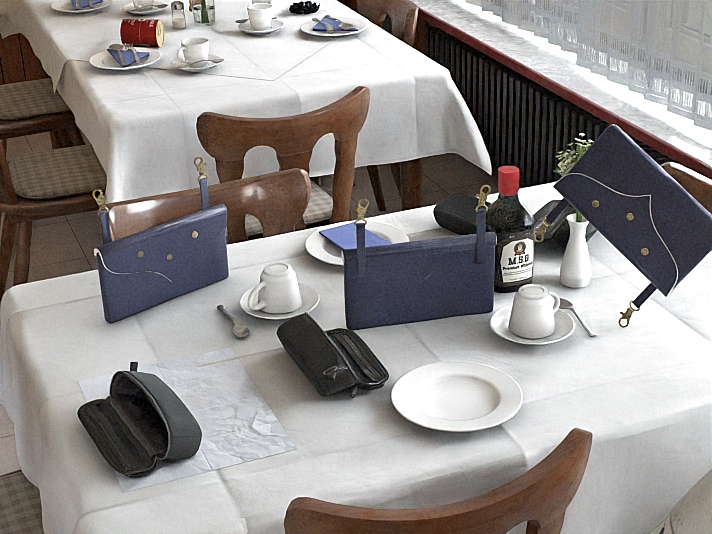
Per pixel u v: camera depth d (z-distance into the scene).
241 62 3.624
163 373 2.079
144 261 2.231
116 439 1.879
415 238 2.520
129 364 2.110
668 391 1.984
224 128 3.024
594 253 2.435
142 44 3.766
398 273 2.157
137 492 1.788
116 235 2.541
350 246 2.438
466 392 1.984
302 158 3.121
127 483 1.807
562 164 2.203
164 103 3.321
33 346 2.174
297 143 3.084
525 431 1.896
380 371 2.027
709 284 2.305
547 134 4.118
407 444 1.875
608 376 2.029
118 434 1.897
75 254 4.275
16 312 2.289
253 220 3.298
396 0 4.048
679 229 2.081
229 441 1.895
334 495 1.769
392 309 2.185
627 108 3.627
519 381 2.024
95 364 2.113
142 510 1.750
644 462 1.944
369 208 4.547
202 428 1.928
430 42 4.804
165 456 1.815
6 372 2.376
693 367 2.047
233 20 4.034
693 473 1.982
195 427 1.842
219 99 3.336
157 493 1.784
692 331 2.153
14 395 2.244
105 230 2.186
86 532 1.718
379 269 2.146
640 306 2.238
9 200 3.500
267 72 3.531
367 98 3.181
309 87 3.403
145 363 2.111
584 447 1.763
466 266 2.180
